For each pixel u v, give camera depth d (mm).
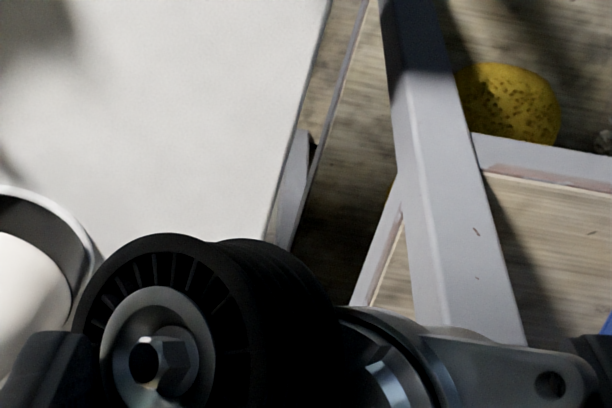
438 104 515
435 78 547
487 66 840
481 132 834
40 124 534
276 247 211
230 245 206
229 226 572
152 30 499
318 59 1322
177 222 571
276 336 190
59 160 547
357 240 979
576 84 870
